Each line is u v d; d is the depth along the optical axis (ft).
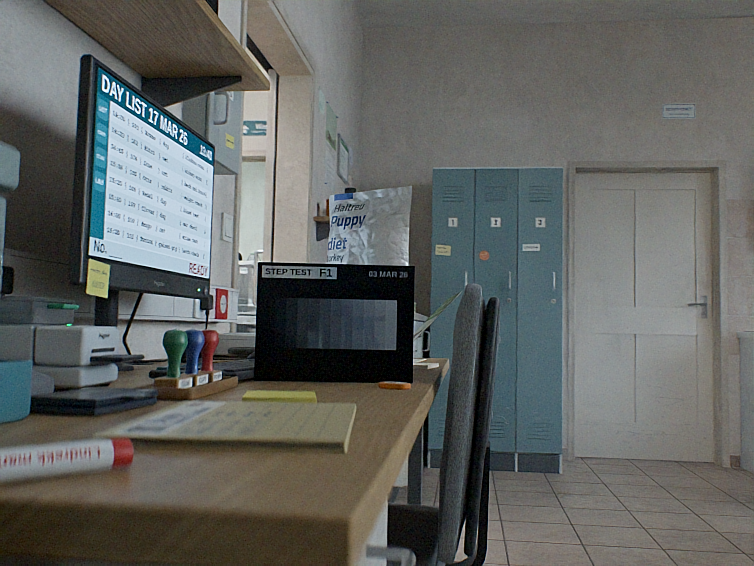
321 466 1.436
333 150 13.126
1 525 1.120
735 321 15.165
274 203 11.250
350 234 4.267
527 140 15.981
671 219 15.882
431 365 5.109
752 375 14.402
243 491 1.206
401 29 16.505
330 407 2.253
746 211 15.299
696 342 15.621
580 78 15.942
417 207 16.163
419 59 16.404
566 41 16.038
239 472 1.360
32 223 4.084
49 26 4.225
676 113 15.638
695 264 15.753
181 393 2.595
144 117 3.985
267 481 1.287
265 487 1.239
